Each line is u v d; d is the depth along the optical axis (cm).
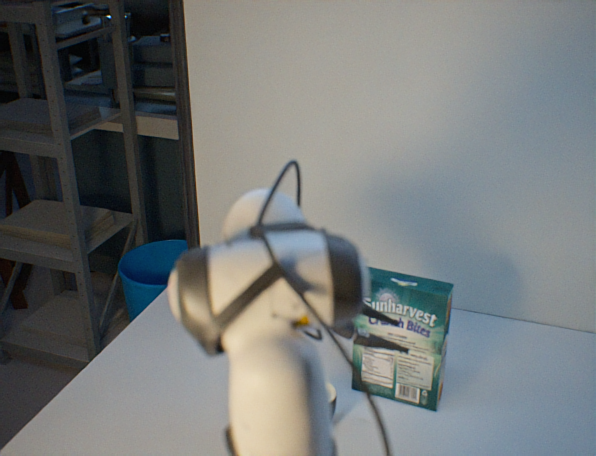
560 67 165.5
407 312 154.0
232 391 76.9
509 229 185.7
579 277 185.0
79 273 271.8
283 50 185.3
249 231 81.3
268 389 73.0
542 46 164.9
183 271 77.6
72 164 254.8
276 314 77.3
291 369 73.5
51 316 313.7
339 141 190.8
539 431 156.6
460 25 168.7
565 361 179.0
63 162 252.2
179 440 153.4
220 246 80.1
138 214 302.7
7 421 276.8
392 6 171.9
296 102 190.1
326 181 196.9
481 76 172.0
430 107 179.1
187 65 195.5
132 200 300.7
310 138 193.1
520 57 167.4
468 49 170.4
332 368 175.9
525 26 164.2
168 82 312.4
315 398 75.4
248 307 76.6
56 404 163.4
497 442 153.5
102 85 352.3
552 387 170.0
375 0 172.6
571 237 181.3
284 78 188.4
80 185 356.0
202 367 175.9
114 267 368.2
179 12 187.4
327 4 176.7
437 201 188.9
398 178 189.7
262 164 201.1
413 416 160.6
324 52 182.0
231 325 76.8
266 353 74.4
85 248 269.6
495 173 180.8
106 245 366.6
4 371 304.3
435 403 160.9
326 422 78.3
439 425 158.0
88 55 771.5
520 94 170.8
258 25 184.7
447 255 194.4
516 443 153.2
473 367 176.6
